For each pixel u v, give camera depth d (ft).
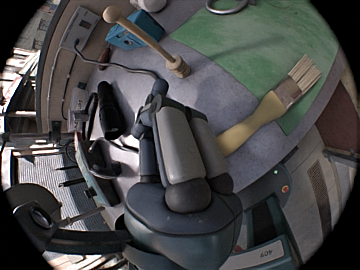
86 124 1.013
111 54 0.766
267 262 0.203
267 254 0.264
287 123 0.234
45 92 0.663
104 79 0.781
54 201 1.273
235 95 0.327
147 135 0.287
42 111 0.754
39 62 0.384
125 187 0.623
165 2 0.430
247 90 0.305
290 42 0.180
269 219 0.949
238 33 0.287
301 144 1.595
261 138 0.287
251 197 1.621
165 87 0.310
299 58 0.176
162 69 0.467
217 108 0.359
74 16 0.320
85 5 0.337
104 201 0.585
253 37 0.260
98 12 0.494
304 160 1.515
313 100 0.169
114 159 0.668
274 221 0.834
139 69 0.510
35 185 0.859
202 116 0.219
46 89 0.654
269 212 1.079
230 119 0.338
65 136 1.188
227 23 0.300
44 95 0.670
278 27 0.190
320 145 1.217
